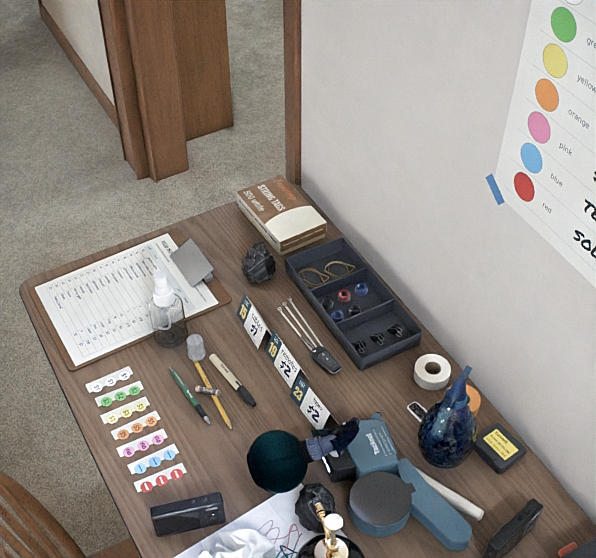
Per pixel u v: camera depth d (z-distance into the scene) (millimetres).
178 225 1661
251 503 1235
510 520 1141
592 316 1067
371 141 1432
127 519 1217
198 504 1165
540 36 957
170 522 1171
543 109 1004
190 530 1202
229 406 1359
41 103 3267
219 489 1252
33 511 1260
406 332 1459
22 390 2291
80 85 3352
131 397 1372
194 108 2986
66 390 1382
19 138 3108
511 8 985
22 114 3217
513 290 1212
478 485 1250
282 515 1221
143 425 1333
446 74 1162
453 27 1105
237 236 1636
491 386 1369
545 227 1088
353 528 1205
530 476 1258
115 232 2736
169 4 2477
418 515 1207
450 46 1128
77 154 3029
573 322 1108
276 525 1209
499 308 1264
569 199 1023
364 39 1324
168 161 2879
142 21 2469
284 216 1616
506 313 1251
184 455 1294
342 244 1593
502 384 1335
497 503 1228
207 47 2841
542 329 1180
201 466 1281
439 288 1409
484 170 1168
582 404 1155
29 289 1540
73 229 2746
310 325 1477
